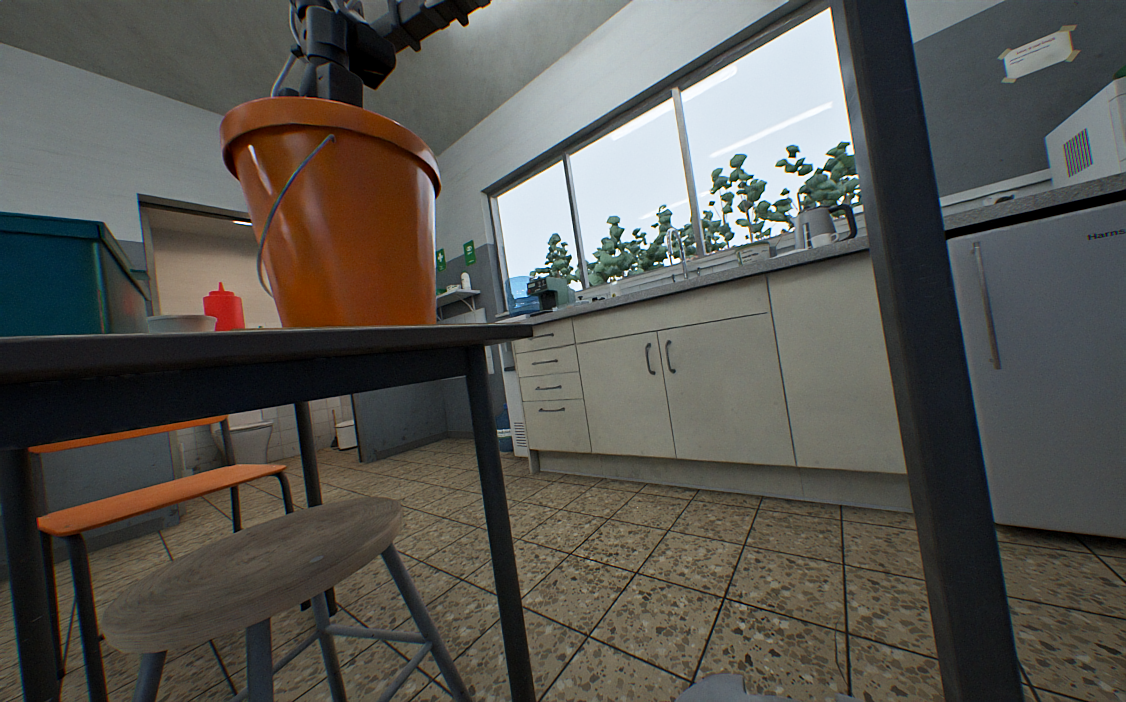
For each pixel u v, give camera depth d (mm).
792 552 1018
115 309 274
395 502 612
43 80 1908
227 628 372
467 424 3352
